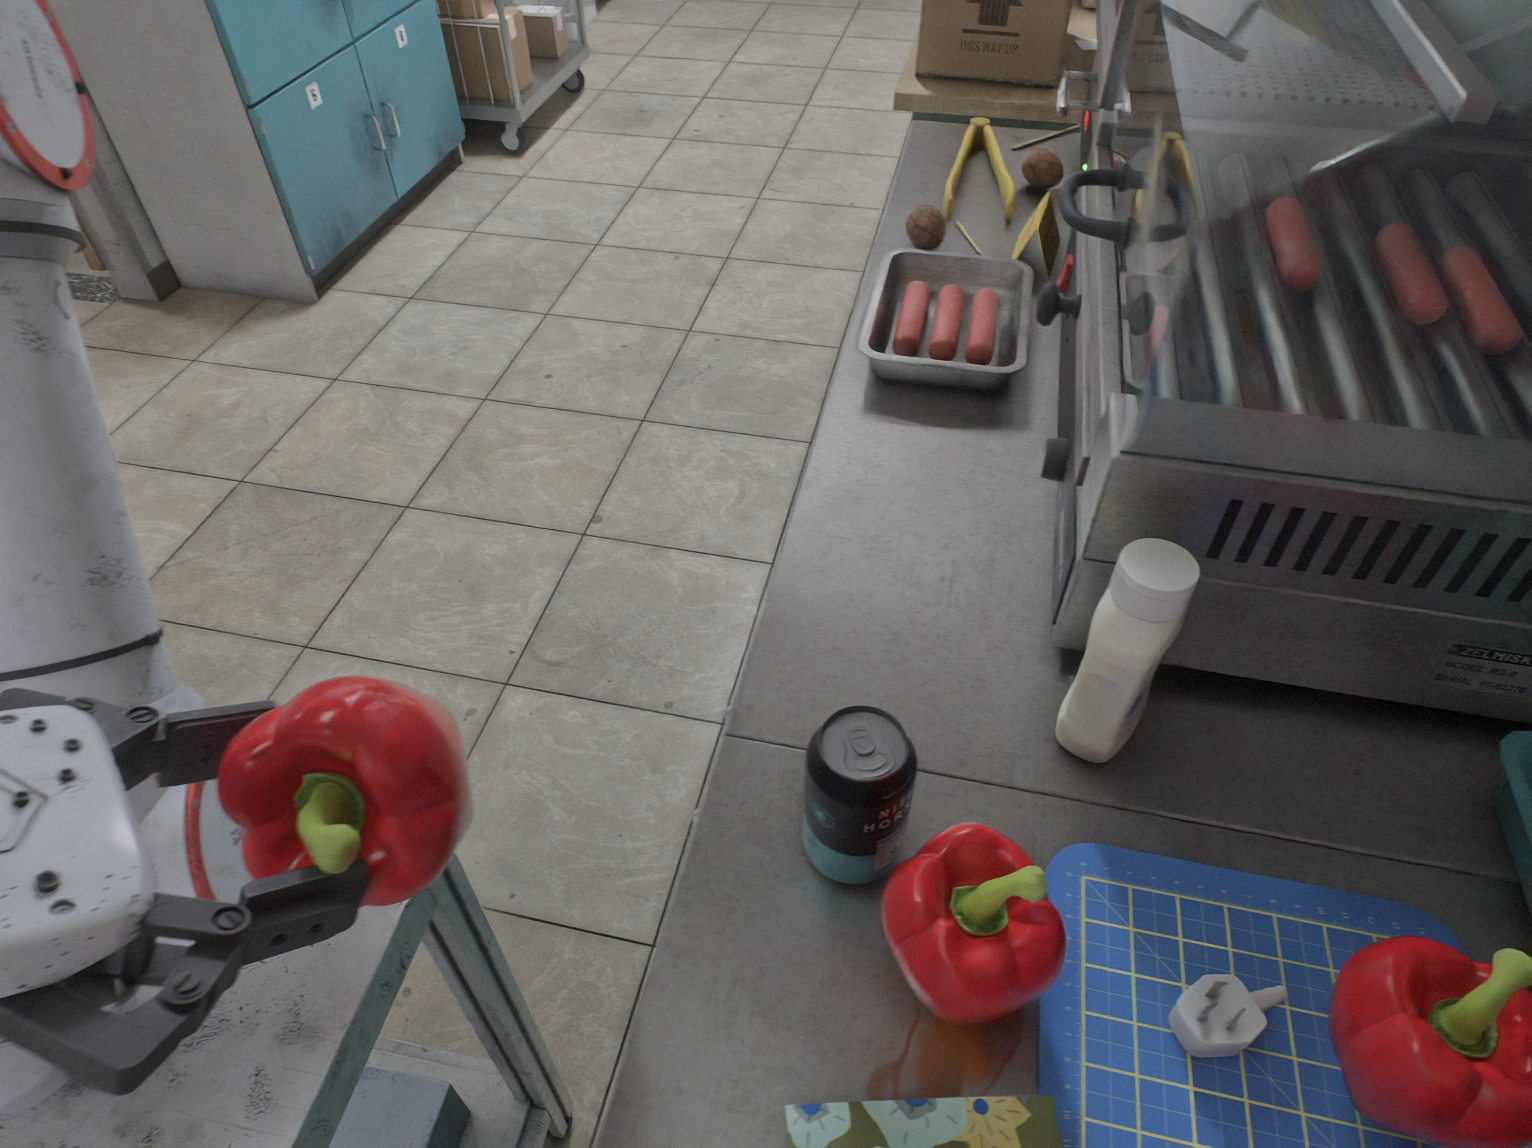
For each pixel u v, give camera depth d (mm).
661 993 513
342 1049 645
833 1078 483
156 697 548
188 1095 623
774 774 607
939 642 680
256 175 2439
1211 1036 470
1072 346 795
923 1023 501
